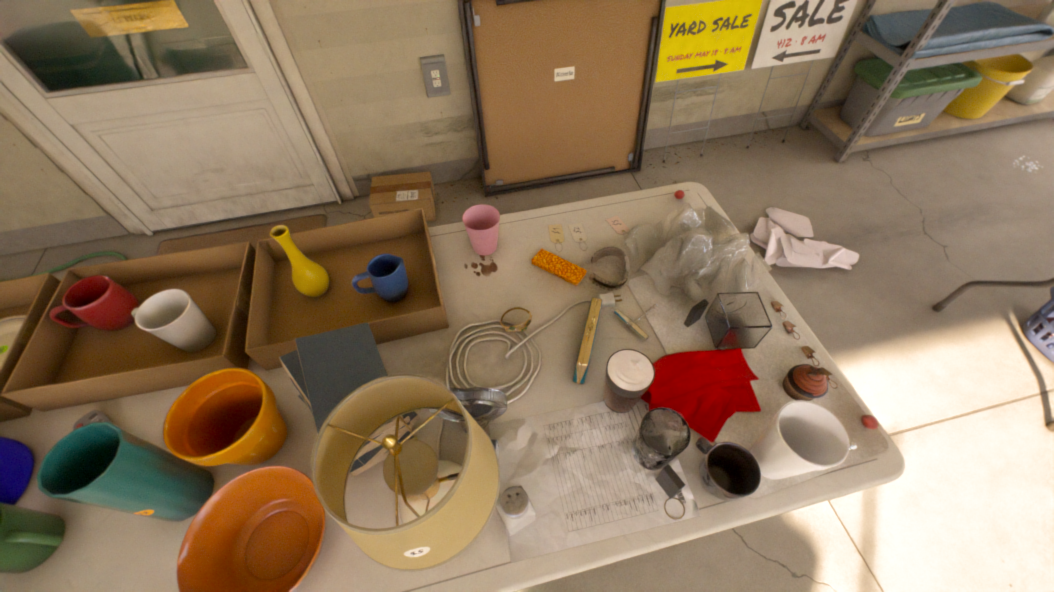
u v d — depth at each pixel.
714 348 0.829
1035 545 1.279
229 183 1.967
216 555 0.615
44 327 0.802
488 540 0.649
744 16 1.920
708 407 0.756
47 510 0.680
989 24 2.041
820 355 0.822
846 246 1.974
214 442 0.693
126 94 1.590
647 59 1.913
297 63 1.677
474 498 0.447
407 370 0.814
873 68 2.174
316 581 0.621
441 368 0.816
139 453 0.561
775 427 0.607
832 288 1.836
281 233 0.800
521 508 0.585
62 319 0.821
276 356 0.790
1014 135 2.444
